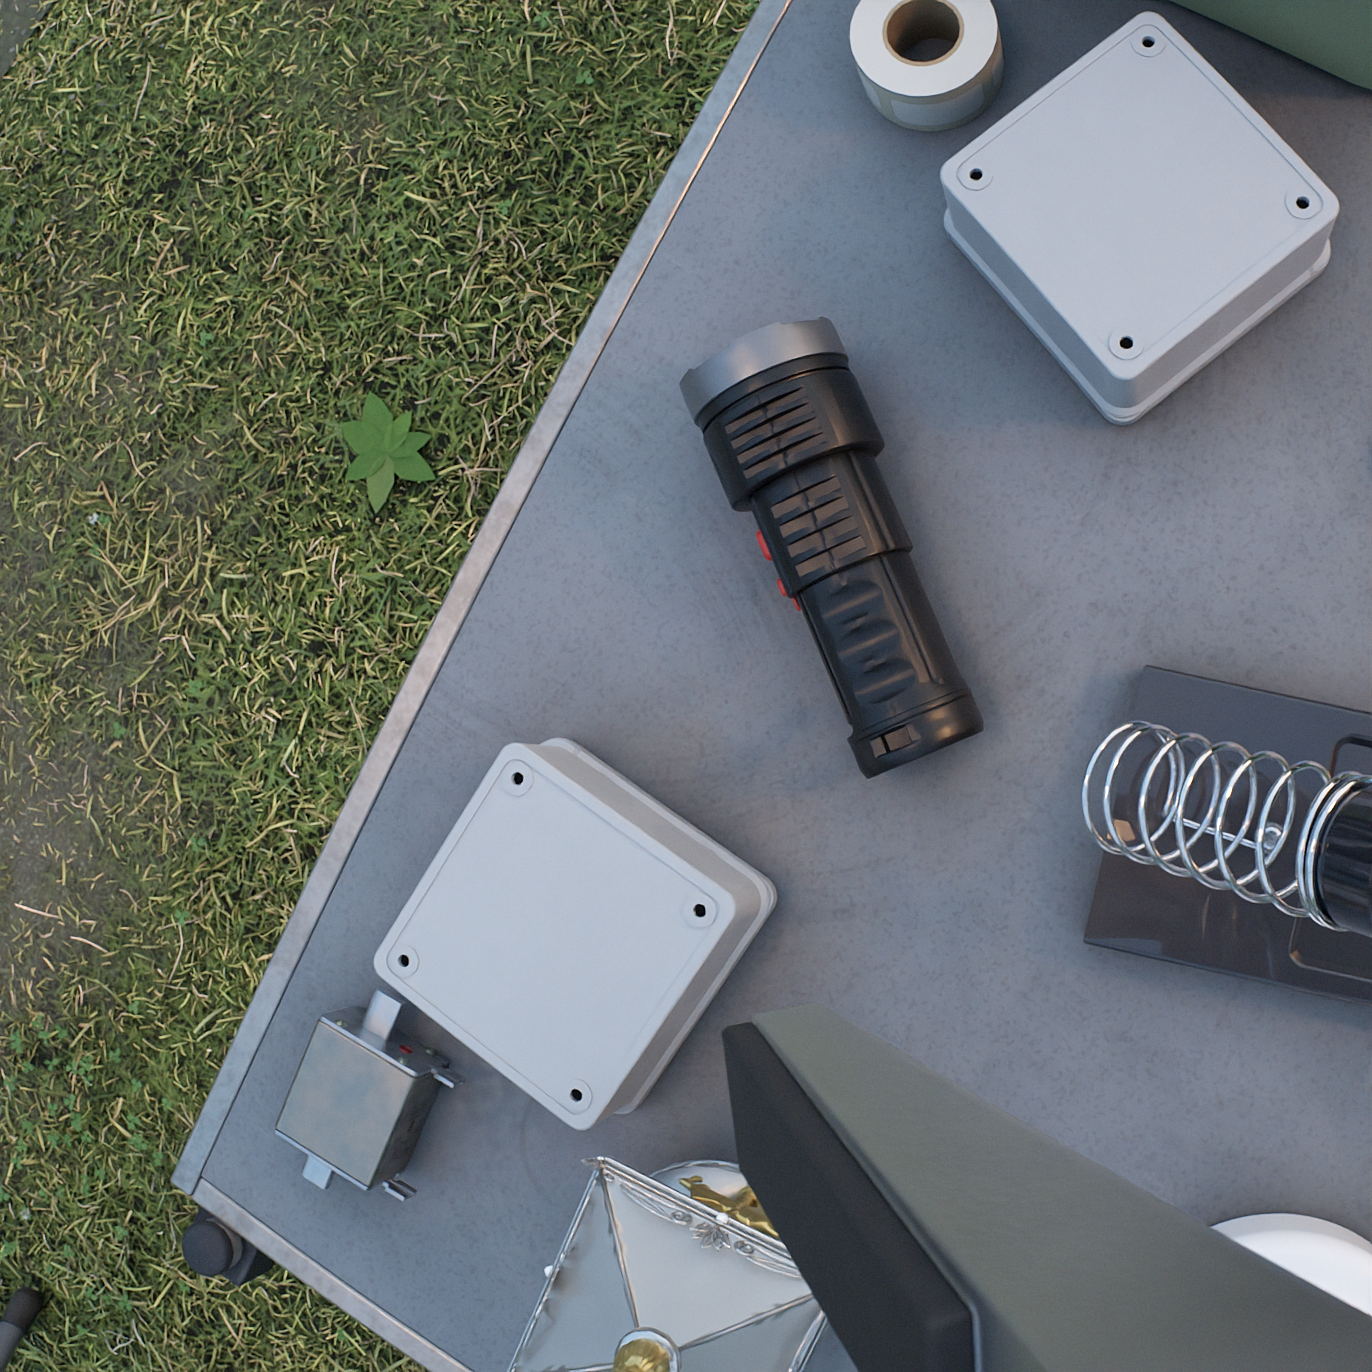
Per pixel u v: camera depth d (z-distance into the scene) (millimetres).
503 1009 476
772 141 526
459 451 1209
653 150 1185
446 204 1231
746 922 483
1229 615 472
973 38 478
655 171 1182
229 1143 554
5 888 1302
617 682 526
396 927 487
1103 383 459
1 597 1328
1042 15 503
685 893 463
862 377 511
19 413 1330
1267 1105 456
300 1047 549
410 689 547
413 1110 514
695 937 461
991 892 486
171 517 1281
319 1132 512
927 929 491
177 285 1300
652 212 536
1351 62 448
